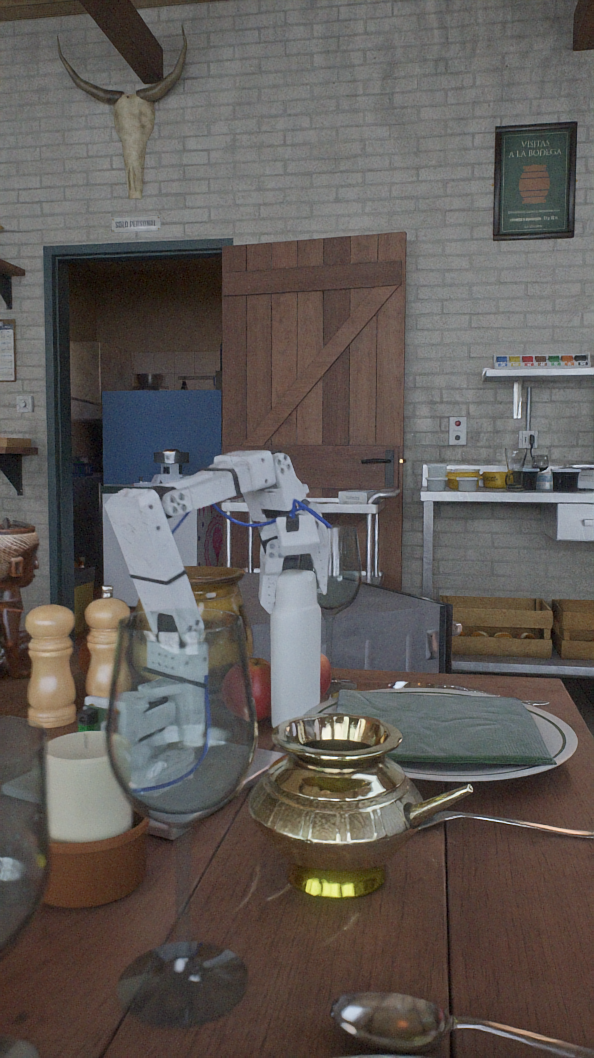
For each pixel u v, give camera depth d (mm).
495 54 3715
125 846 539
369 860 525
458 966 473
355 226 3878
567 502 3230
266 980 460
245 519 4012
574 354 3638
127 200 4058
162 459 4892
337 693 998
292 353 3877
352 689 1004
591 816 671
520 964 475
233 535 4038
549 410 3791
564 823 658
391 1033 414
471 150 3763
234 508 3351
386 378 3748
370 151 3838
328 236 3902
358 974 466
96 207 4088
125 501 704
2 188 4164
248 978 462
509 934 505
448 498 3308
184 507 726
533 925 515
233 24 3906
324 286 3787
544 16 3665
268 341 3909
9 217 4173
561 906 536
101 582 6546
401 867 587
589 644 3392
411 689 949
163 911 529
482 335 3817
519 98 3711
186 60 3955
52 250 4143
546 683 1063
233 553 4045
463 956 482
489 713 842
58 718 885
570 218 3689
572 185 3677
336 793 527
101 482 6417
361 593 2679
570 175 3675
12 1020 427
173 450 4941
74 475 6062
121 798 549
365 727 594
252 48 3896
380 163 3837
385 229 3857
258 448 3945
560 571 3837
